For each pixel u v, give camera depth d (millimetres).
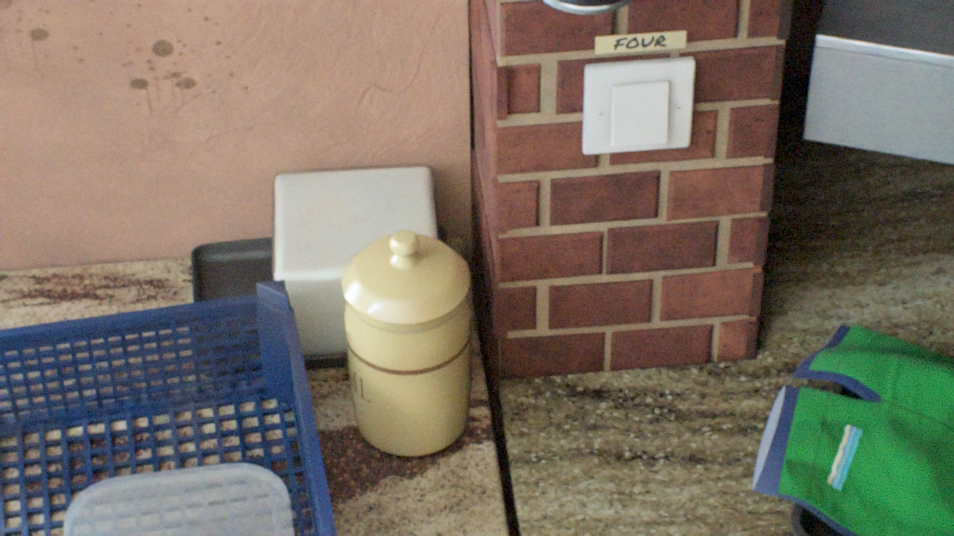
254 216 2010
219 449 1839
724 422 1862
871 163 2112
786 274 1997
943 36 1794
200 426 1866
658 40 1673
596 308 1864
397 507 1796
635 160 1756
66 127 1918
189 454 1835
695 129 1741
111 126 1923
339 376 1908
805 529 1747
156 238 2016
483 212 1923
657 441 1846
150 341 1827
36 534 1780
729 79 1708
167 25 1856
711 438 1848
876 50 1790
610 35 1668
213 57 1883
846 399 1814
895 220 2050
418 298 1723
